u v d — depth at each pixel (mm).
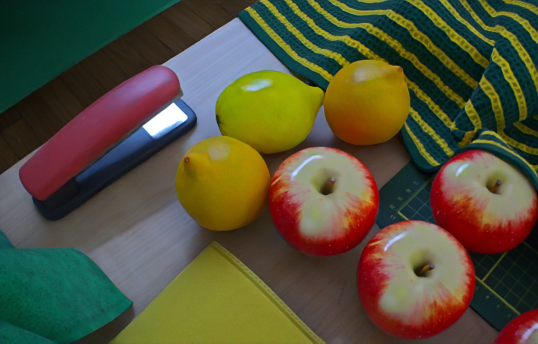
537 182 323
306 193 327
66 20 1253
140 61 1481
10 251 286
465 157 342
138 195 400
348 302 355
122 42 1525
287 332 326
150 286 361
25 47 1205
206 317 322
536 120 426
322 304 354
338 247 328
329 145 424
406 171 408
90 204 396
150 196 400
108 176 400
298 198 327
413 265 308
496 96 381
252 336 320
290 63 467
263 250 376
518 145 412
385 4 454
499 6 435
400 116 378
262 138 380
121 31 1225
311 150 348
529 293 352
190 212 343
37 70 1162
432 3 421
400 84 372
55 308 280
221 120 384
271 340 322
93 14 1262
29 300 266
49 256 313
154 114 400
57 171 358
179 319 324
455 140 395
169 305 333
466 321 346
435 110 437
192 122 428
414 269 311
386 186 401
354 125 378
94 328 301
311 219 321
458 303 293
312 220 321
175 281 348
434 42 419
